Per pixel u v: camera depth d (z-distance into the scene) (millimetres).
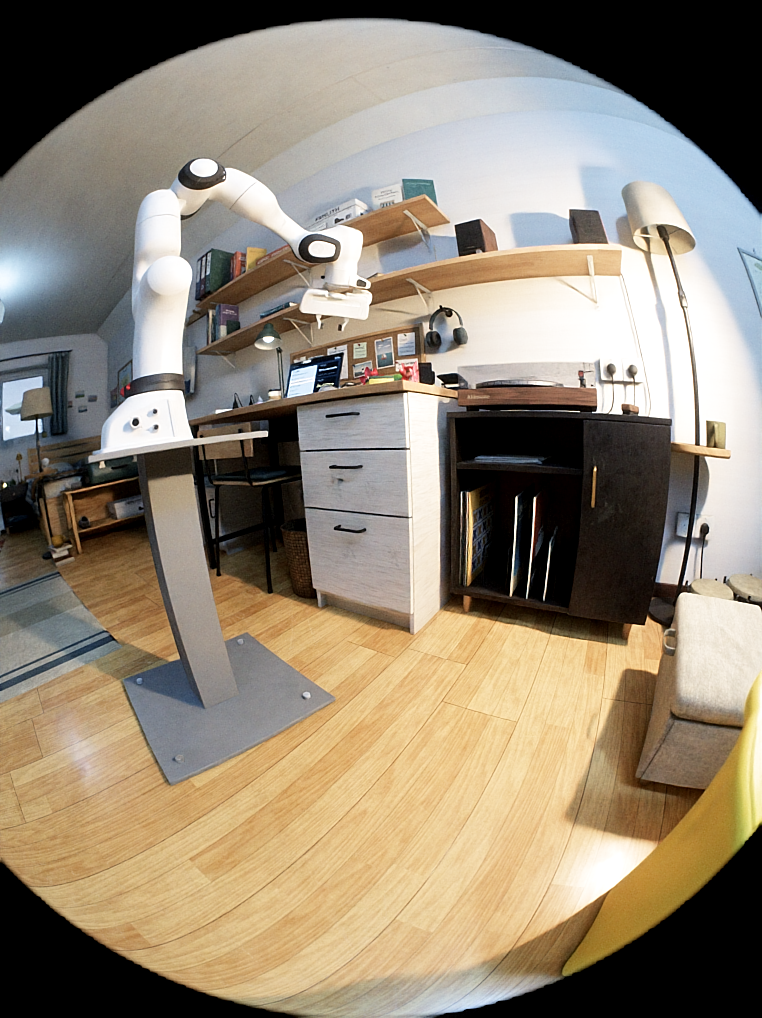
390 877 358
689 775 307
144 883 266
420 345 1434
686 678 367
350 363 1662
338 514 1136
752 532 775
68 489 2169
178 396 638
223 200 604
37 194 653
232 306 1879
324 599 1324
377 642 1069
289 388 1607
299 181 1533
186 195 514
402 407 924
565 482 1229
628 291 888
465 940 212
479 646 997
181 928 195
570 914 197
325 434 1094
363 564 1123
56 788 392
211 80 472
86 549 2157
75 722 619
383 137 1144
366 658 990
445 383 1351
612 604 850
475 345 1314
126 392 586
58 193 809
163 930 173
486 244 993
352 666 956
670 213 492
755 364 619
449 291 1305
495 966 136
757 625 388
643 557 776
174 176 1268
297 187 1555
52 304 2267
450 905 289
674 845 133
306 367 1563
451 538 1137
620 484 783
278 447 2096
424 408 1007
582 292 1000
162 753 587
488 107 770
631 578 806
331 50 407
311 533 1226
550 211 936
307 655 1015
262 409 1204
